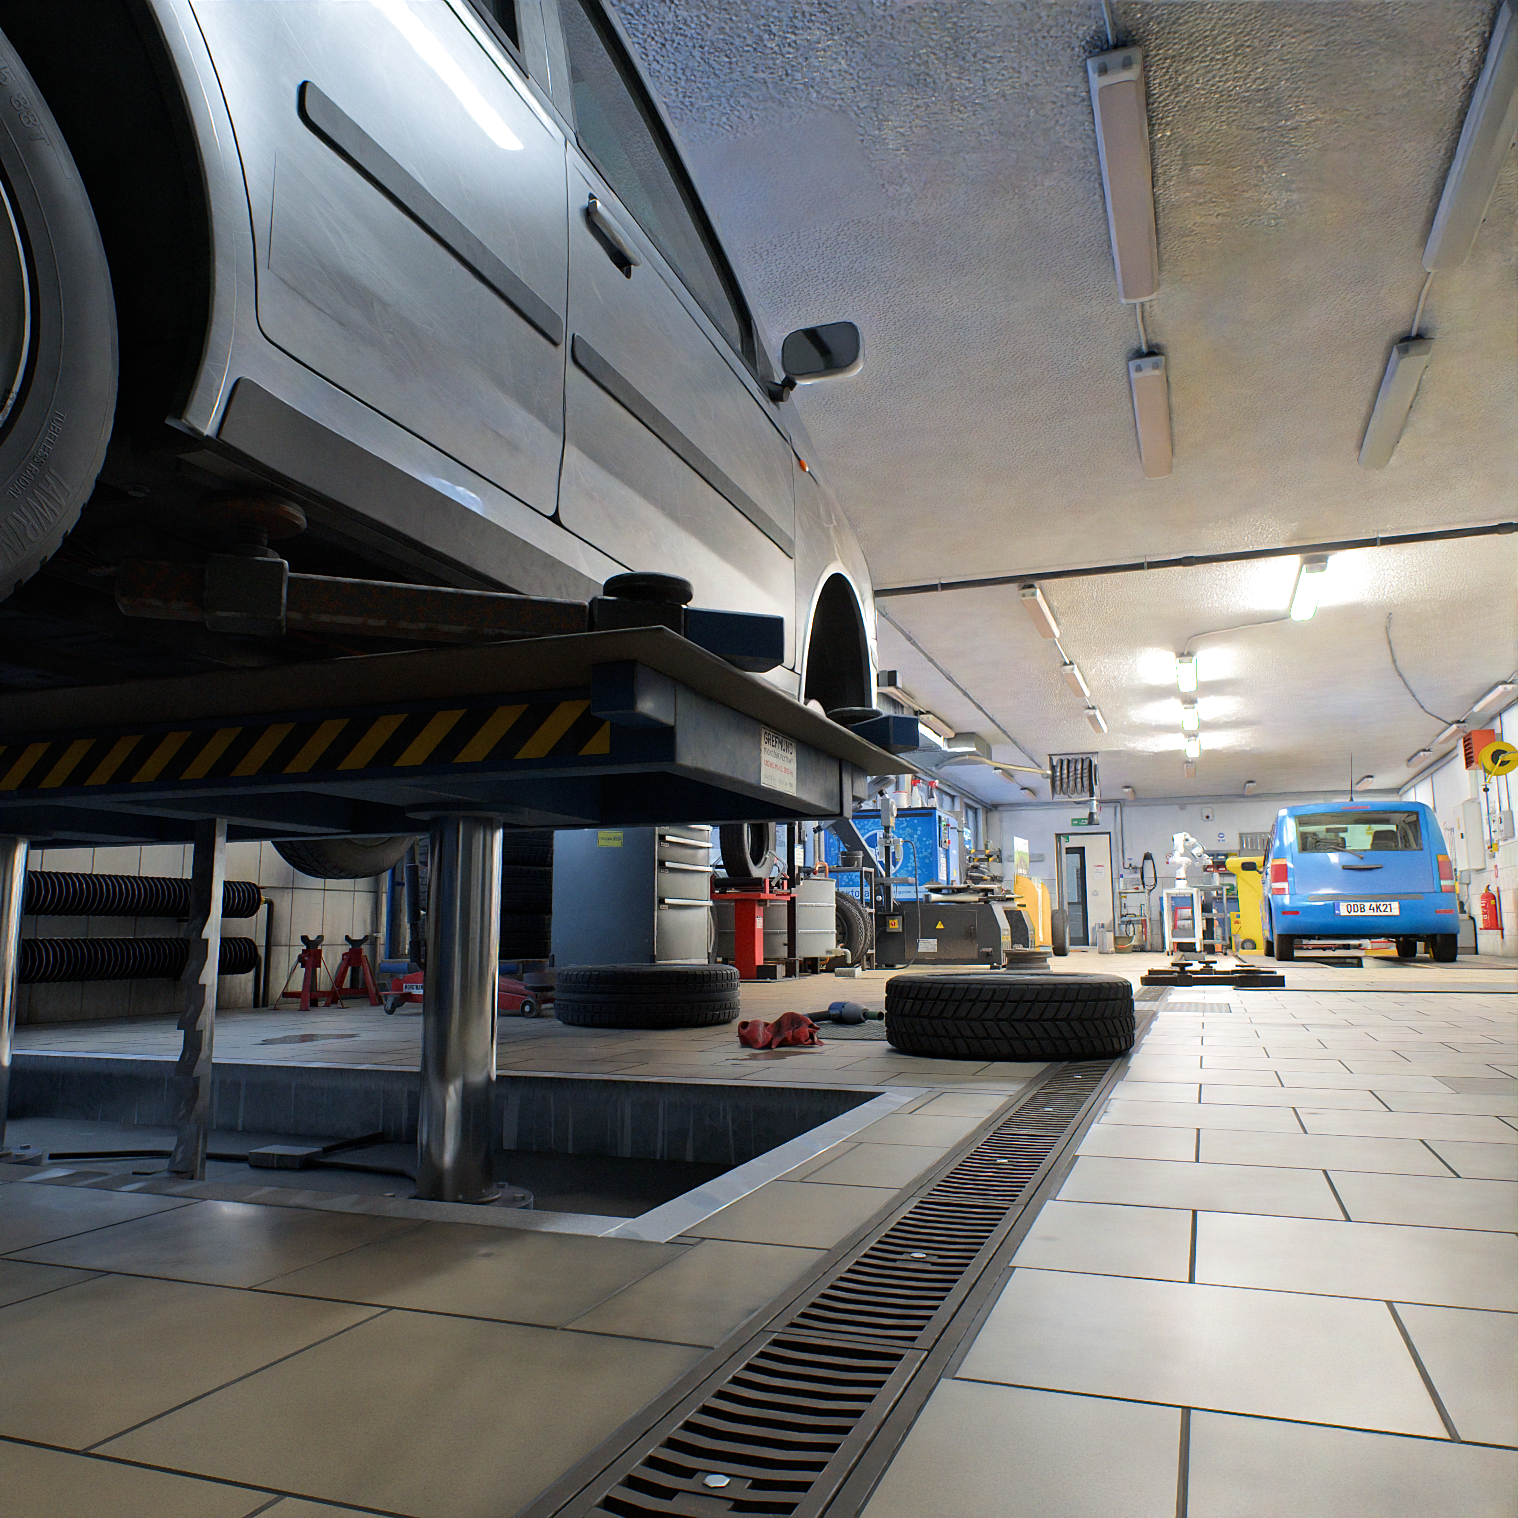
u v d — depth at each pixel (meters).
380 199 1.374
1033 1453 0.675
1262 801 20.334
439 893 1.929
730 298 2.717
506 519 1.614
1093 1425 0.713
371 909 5.621
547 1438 0.698
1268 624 9.151
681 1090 2.363
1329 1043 3.141
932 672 10.800
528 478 1.663
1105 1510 0.608
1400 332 4.695
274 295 1.205
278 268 1.211
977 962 9.556
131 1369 0.810
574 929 4.593
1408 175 3.719
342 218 1.310
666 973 3.712
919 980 2.867
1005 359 4.905
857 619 3.374
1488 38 3.150
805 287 4.353
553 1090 2.460
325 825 2.404
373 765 1.604
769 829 7.691
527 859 4.802
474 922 1.924
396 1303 0.952
